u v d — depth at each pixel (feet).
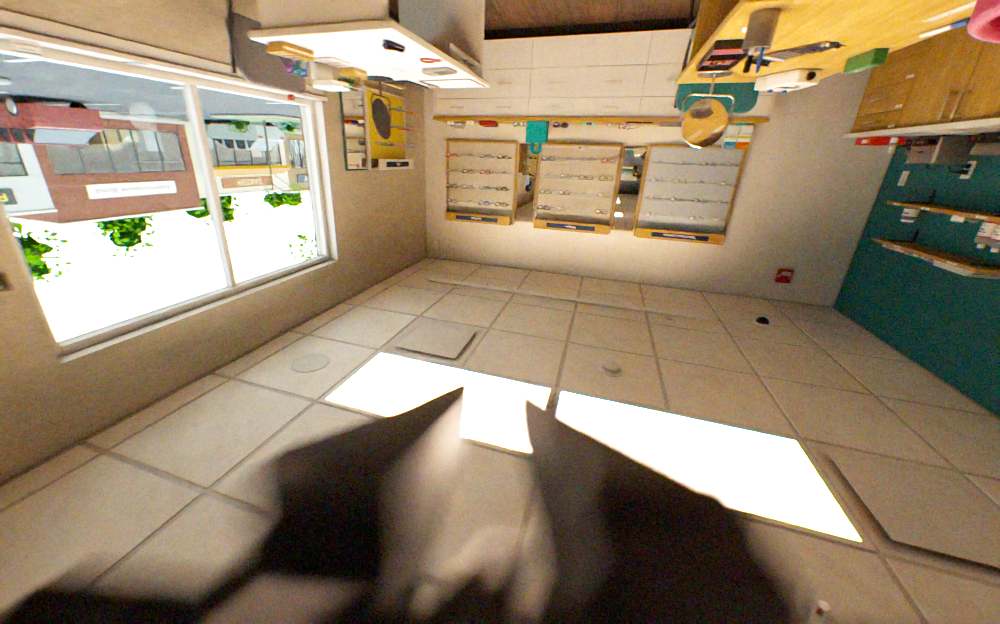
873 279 10.343
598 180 12.788
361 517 0.231
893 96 7.927
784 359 8.595
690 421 6.445
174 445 5.533
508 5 9.609
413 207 14.268
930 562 4.270
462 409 0.395
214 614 0.219
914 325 8.840
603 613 0.183
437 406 0.347
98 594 0.227
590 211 13.192
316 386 7.019
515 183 13.668
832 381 7.781
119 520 4.406
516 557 0.194
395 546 0.234
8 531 4.238
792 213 11.437
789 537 4.485
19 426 4.912
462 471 5.256
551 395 6.994
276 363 7.720
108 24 5.198
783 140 10.945
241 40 5.690
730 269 12.458
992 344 7.094
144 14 5.567
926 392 7.511
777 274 12.023
